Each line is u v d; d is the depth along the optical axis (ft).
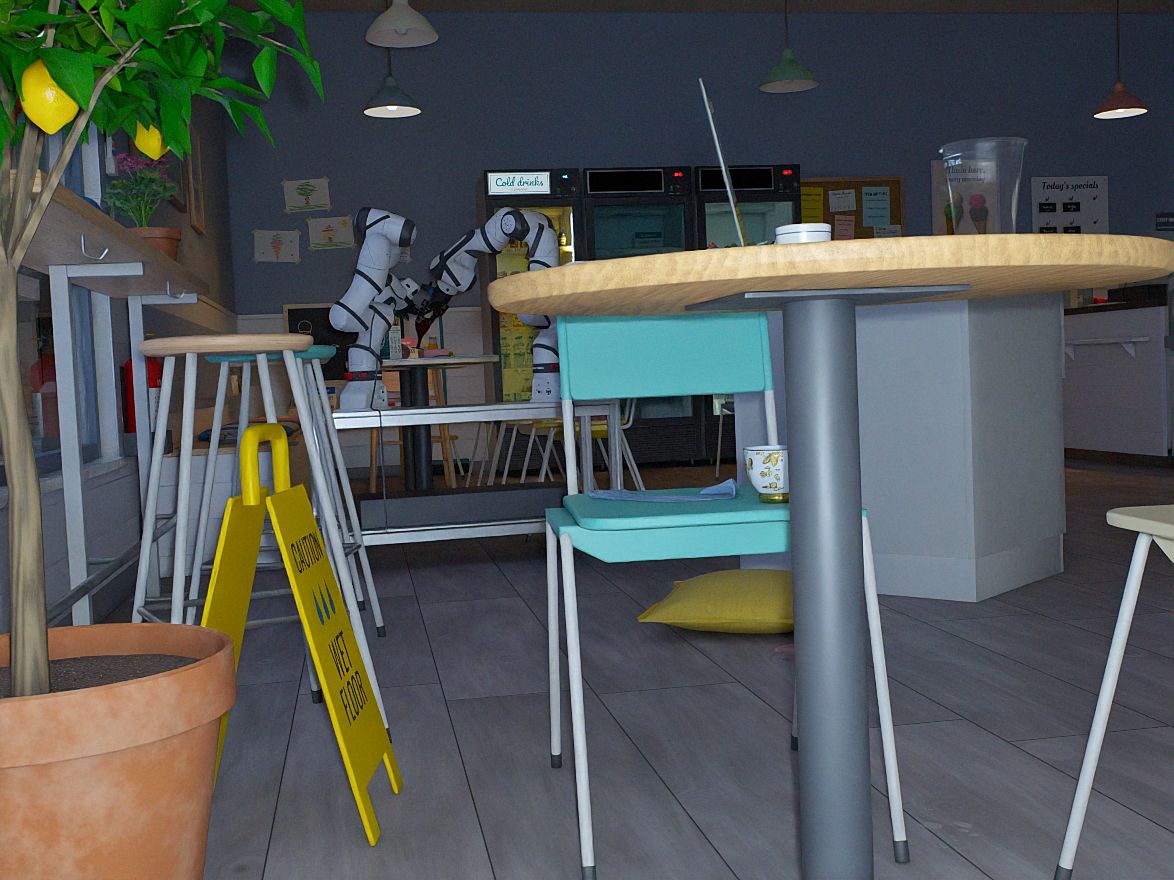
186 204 20.746
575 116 30.296
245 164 29.096
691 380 6.937
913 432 11.714
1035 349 12.328
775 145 31.139
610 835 6.075
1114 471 23.267
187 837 4.859
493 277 27.815
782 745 7.392
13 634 4.922
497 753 7.485
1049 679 8.618
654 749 7.426
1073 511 17.676
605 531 5.799
